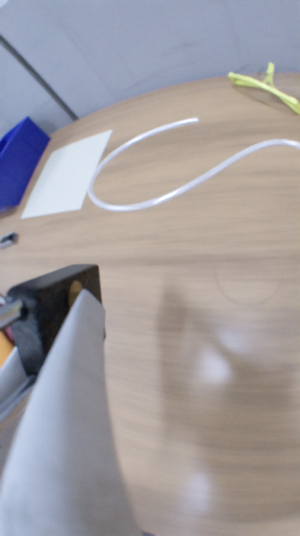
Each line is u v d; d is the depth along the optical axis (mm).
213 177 233
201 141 260
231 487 109
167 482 133
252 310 172
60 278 75
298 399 126
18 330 61
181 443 149
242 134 238
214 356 171
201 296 195
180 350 185
